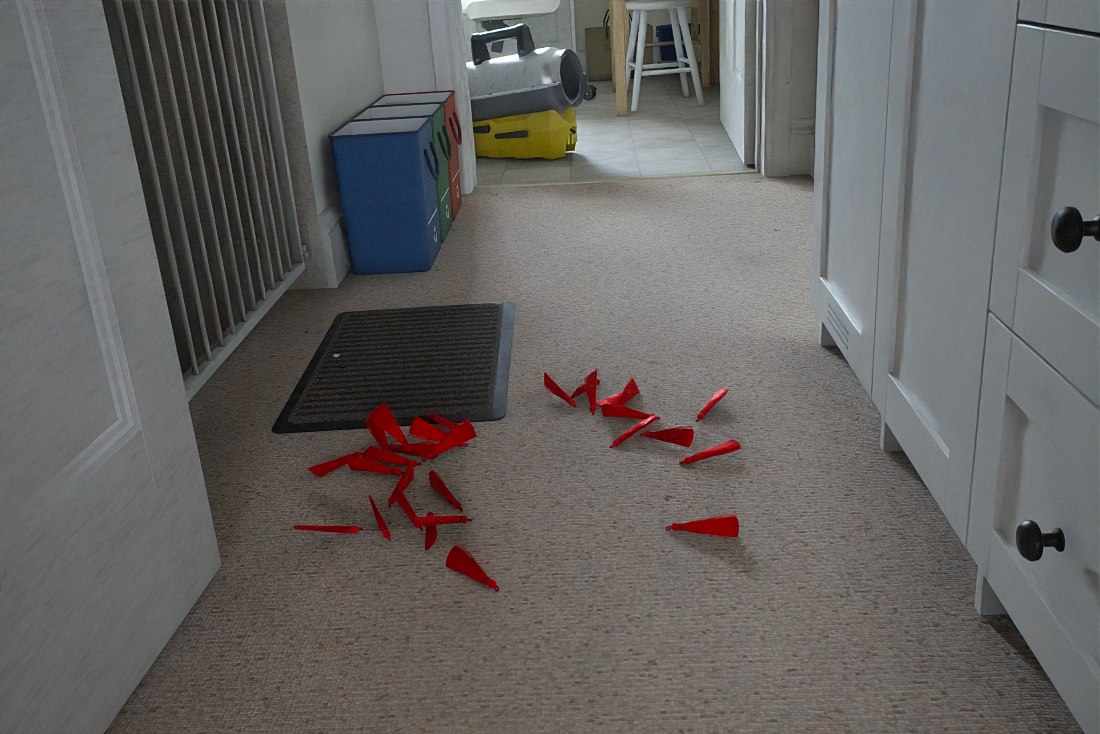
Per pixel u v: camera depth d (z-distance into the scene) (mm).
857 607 1153
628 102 4905
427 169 2479
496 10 4816
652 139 3952
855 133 1520
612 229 2746
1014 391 954
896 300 1341
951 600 1155
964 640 1090
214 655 1147
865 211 1483
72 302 1009
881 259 1381
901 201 1294
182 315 1682
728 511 1362
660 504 1390
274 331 2149
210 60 1853
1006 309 963
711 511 1365
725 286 2238
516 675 1081
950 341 1146
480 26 5601
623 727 1000
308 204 2340
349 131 2556
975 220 1031
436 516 1345
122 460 1071
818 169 1746
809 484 1415
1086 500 839
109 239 1056
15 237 924
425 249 2464
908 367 1309
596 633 1139
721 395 1660
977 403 1050
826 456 1487
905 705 1005
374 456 1546
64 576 965
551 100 3587
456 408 1706
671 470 1477
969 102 1056
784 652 1089
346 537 1362
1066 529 878
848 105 1554
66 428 994
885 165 1341
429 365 1892
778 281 2247
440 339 2018
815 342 1901
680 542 1299
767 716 1002
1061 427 860
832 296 1686
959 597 1159
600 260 2483
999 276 976
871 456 1479
